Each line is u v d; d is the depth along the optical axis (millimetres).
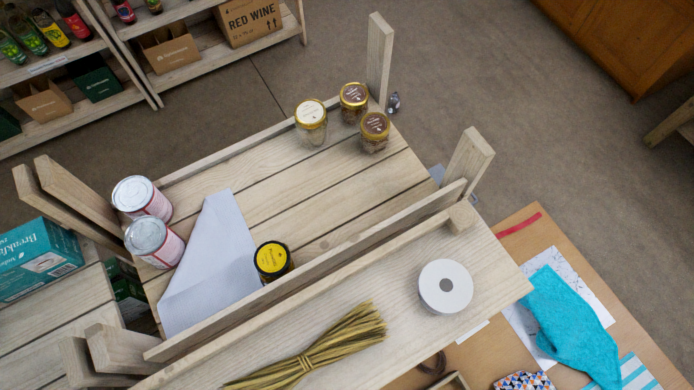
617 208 2210
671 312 1986
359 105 910
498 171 2307
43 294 831
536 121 2442
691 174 2290
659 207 2211
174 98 2531
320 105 896
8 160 2360
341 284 683
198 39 2516
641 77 2337
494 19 2782
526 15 2795
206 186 928
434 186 924
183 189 925
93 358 575
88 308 819
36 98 2125
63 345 583
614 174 2294
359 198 913
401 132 2418
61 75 2390
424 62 2633
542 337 1056
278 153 962
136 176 819
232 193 920
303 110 891
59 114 2266
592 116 2454
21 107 2128
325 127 913
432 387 1005
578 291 1140
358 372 628
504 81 2566
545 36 2716
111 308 819
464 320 658
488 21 2775
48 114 2235
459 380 1020
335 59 2649
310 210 902
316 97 2527
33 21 1929
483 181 2282
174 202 912
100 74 2201
